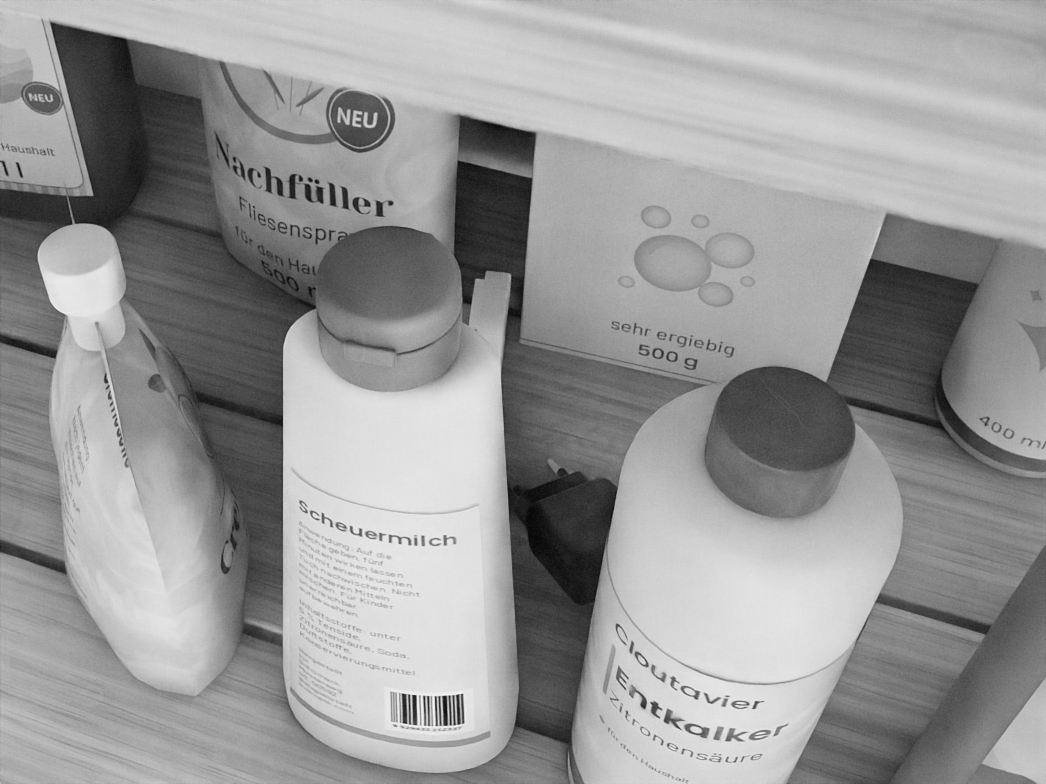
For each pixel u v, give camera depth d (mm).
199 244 591
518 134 632
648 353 532
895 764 427
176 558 387
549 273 515
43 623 461
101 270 350
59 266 349
